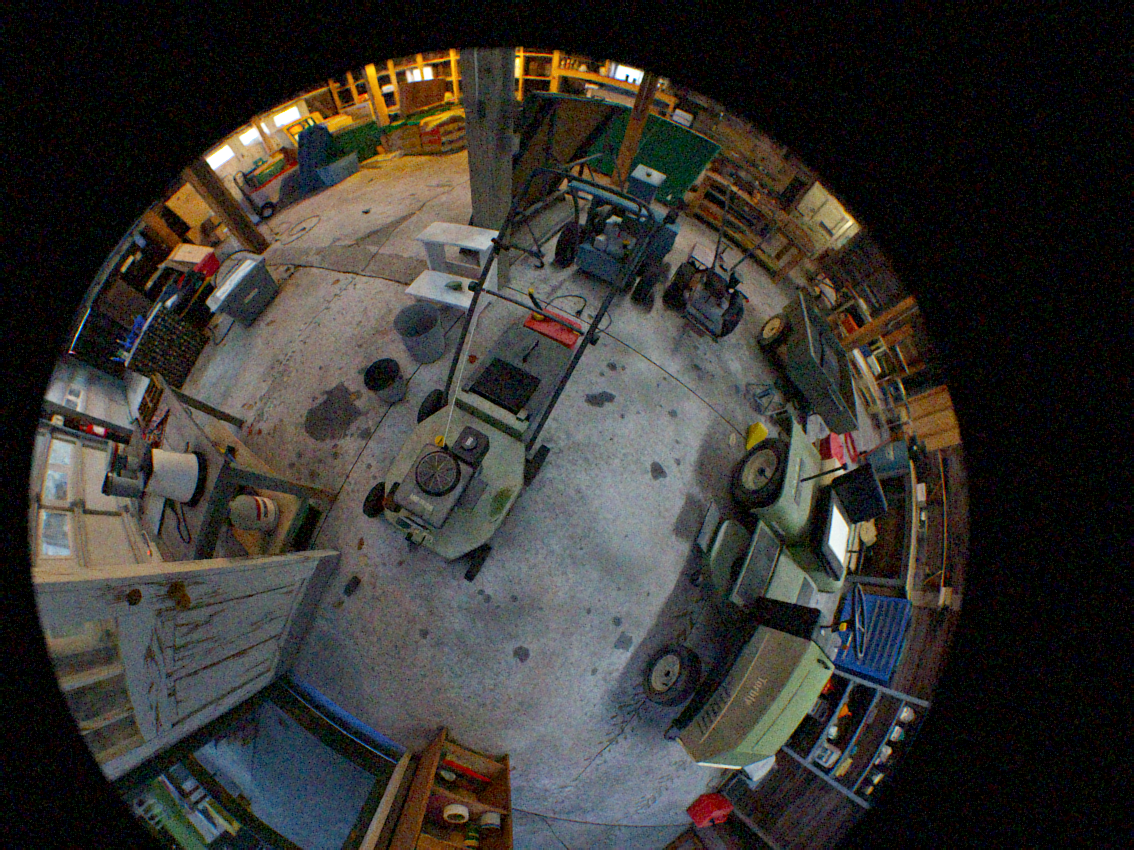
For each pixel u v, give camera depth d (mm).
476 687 1324
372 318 1421
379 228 1478
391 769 1216
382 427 1385
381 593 1347
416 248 1455
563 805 1273
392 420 1387
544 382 1151
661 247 1130
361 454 1379
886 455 914
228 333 1442
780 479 946
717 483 1371
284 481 933
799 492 861
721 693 896
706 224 1523
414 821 645
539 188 1251
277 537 1097
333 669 1325
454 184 1518
